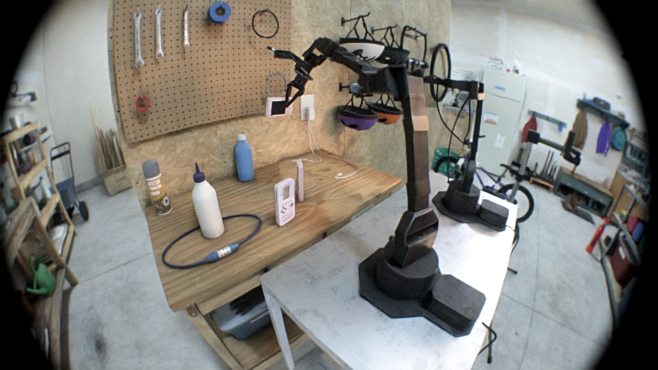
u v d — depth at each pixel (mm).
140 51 530
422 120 362
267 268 625
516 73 2467
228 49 760
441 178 961
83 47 1666
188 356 906
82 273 1168
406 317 386
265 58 887
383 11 1286
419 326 367
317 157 1231
